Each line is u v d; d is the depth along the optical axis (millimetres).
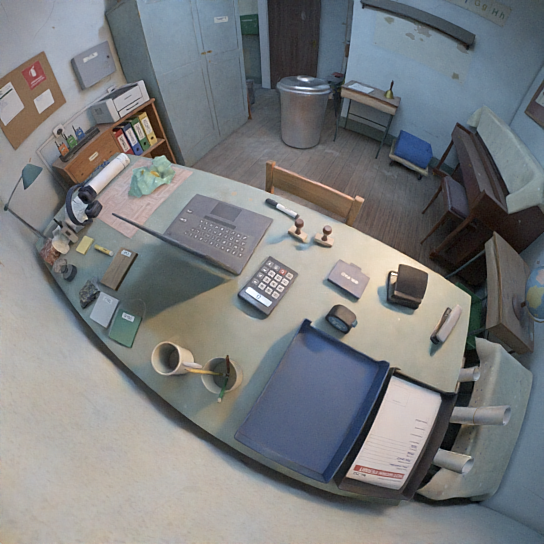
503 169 720
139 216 761
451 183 1206
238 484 345
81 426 224
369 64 1385
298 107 1612
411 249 1531
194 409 493
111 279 639
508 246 733
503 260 698
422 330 546
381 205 1721
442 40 565
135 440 303
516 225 701
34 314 378
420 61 987
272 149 2077
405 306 574
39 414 159
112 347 560
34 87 399
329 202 707
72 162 937
